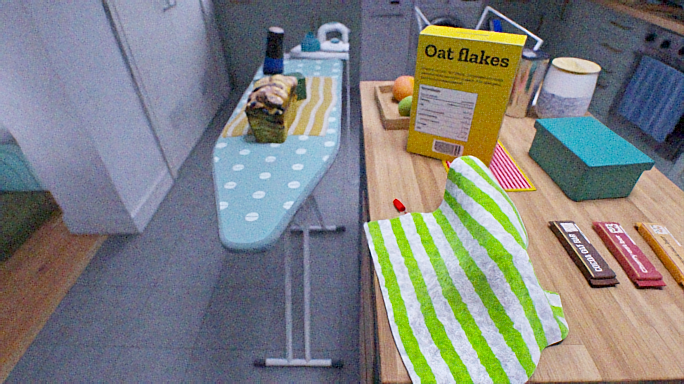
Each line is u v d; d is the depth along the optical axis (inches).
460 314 17.96
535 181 29.05
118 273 67.50
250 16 121.42
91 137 62.14
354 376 51.29
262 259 69.59
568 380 16.56
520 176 29.46
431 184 29.08
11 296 63.52
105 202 71.41
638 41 83.24
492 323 17.32
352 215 79.20
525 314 17.12
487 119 27.64
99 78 64.12
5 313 60.63
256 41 126.68
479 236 18.98
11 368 52.62
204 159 99.38
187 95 100.24
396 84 40.08
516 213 20.19
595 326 18.68
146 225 78.19
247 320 58.99
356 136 107.50
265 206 29.20
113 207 72.23
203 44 111.29
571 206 26.46
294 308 60.64
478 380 16.57
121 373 52.17
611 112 90.82
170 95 90.55
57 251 72.41
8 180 87.21
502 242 17.82
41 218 80.88
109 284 65.44
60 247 73.31
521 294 17.23
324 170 33.77
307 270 51.74
